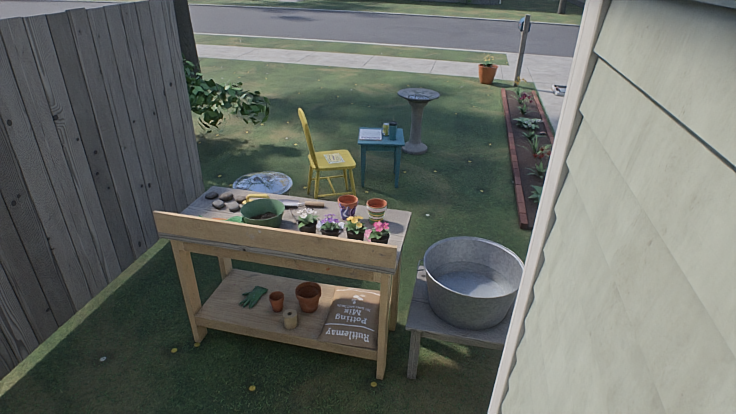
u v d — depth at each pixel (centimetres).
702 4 46.4
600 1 79.1
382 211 235.7
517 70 837.8
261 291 277.5
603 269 66.2
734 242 35.6
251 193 267.9
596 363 63.9
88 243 284.4
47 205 250.7
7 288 232.0
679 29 50.5
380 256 205.3
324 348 248.7
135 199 323.2
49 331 261.9
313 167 393.5
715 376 35.9
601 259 67.7
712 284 37.2
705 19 45.2
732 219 36.5
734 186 37.2
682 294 43.2
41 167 243.8
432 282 227.1
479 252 259.3
